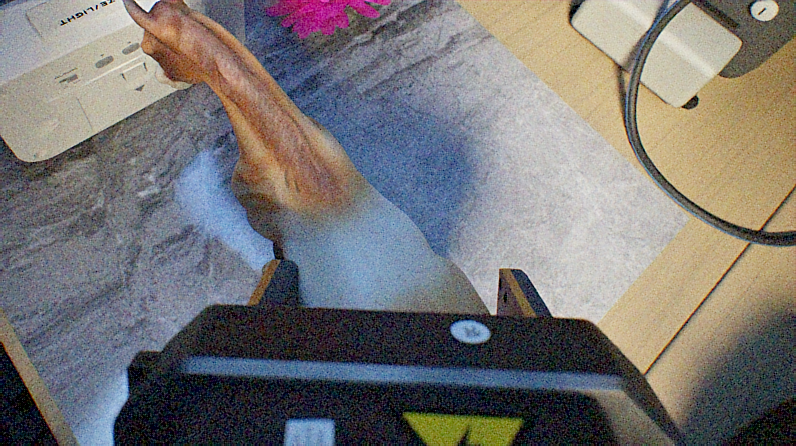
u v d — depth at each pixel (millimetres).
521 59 412
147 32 215
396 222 213
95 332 290
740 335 333
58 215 316
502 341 136
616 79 414
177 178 335
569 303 329
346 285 199
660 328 329
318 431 111
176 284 307
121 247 312
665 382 315
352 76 385
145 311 298
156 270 309
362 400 120
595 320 326
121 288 302
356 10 413
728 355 327
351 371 126
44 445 721
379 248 203
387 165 356
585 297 331
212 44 200
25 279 298
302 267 211
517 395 122
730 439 305
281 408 117
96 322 293
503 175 363
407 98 382
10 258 302
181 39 200
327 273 204
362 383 125
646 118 400
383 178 352
